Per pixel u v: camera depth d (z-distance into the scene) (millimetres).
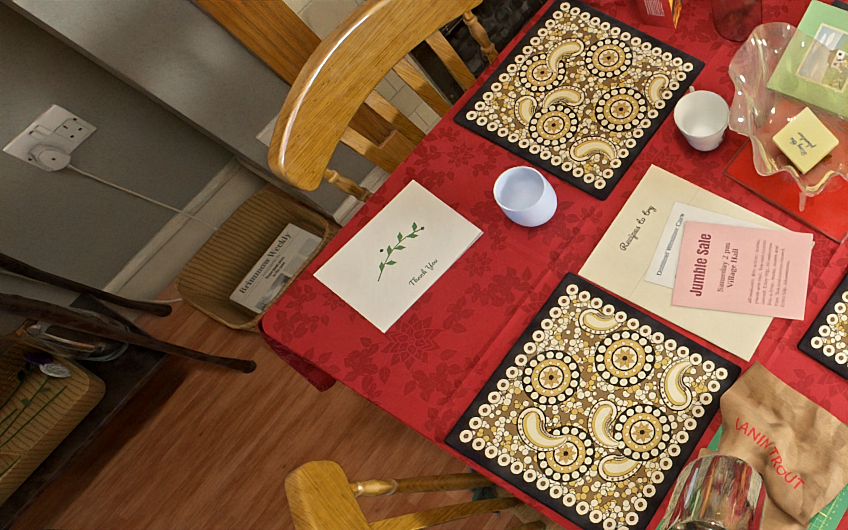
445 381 844
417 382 843
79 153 1366
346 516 750
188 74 1177
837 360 860
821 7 1020
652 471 811
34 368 1375
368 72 941
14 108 1240
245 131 1319
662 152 957
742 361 861
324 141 912
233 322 1520
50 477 1314
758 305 880
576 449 817
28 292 1412
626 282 888
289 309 870
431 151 949
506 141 952
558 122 965
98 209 1449
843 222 924
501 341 863
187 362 1599
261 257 1660
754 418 795
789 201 932
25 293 1408
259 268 1642
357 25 900
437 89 1681
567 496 799
